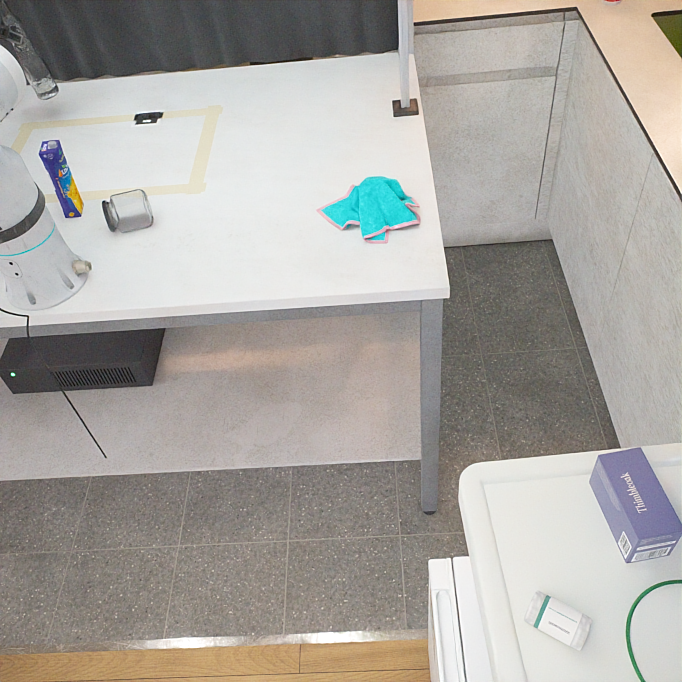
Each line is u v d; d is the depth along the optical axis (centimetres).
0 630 176.9
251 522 190.7
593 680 84.1
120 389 196.8
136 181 152.6
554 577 92.9
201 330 209.6
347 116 162.6
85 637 173.6
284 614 172.9
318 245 132.2
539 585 92.4
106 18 175.5
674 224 136.6
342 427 181.0
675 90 152.0
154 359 199.6
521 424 203.9
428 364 138.9
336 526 187.5
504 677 84.4
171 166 155.3
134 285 129.4
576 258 206.2
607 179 174.2
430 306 126.3
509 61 197.1
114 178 154.2
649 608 89.1
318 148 154.6
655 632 87.1
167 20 176.1
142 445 183.1
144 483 202.3
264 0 172.6
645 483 92.6
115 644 171.7
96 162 159.3
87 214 146.0
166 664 167.4
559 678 84.6
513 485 102.6
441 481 193.7
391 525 186.2
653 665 84.6
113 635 173.3
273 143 157.7
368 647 165.7
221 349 203.6
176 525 192.2
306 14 175.7
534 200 233.9
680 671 83.9
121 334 195.7
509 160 221.9
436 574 122.6
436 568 123.3
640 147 151.4
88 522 195.4
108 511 197.2
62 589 182.7
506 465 104.0
